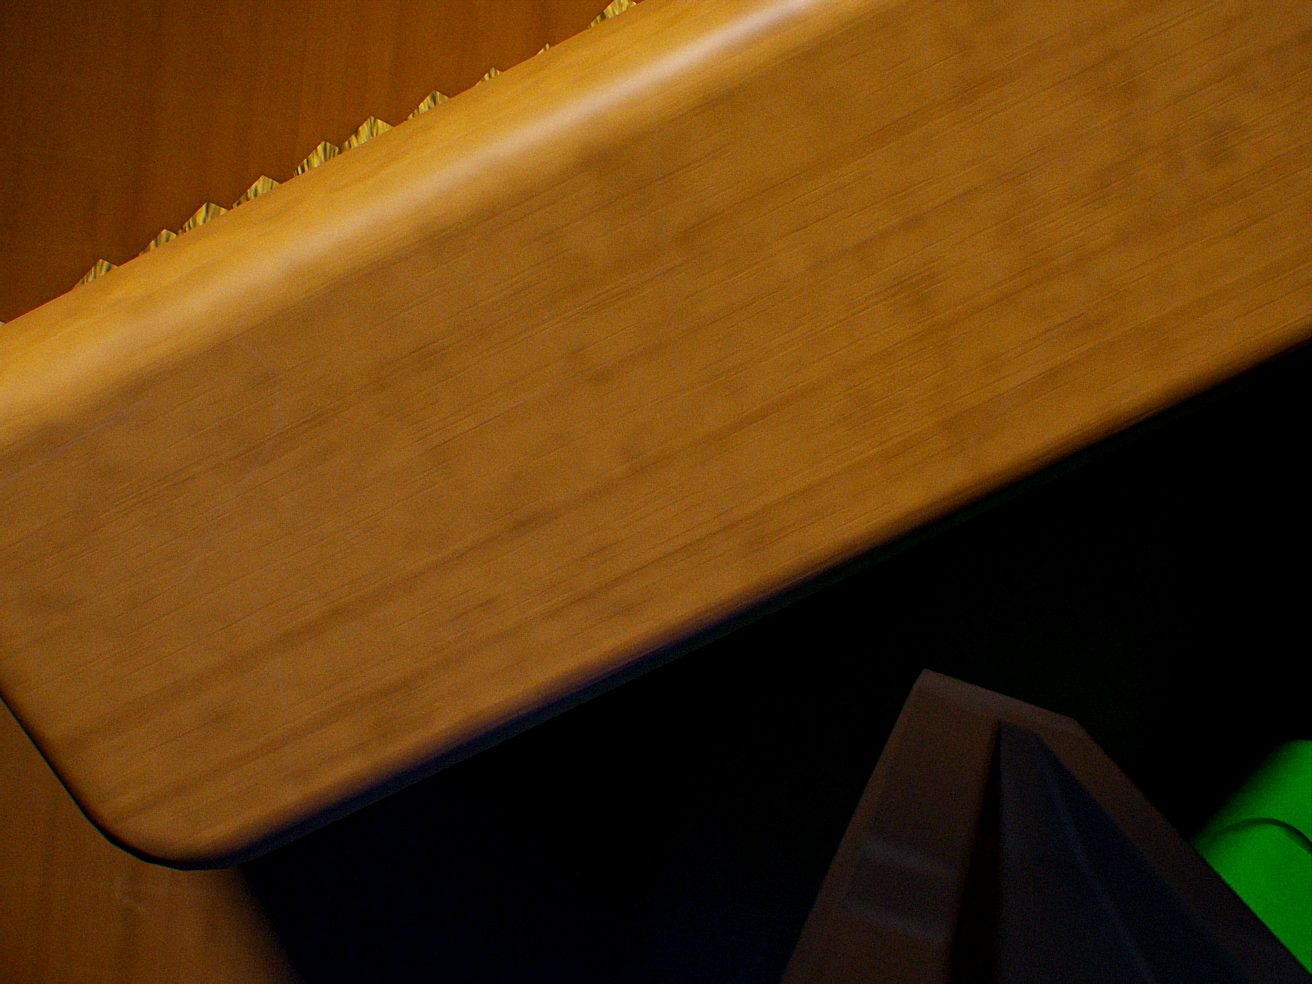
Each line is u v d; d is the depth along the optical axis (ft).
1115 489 0.918
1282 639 0.954
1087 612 0.939
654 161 0.687
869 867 0.363
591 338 0.708
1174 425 0.909
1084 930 0.412
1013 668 0.947
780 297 0.708
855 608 0.928
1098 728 0.962
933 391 0.726
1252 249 0.717
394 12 0.814
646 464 0.726
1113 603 0.939
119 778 0.753
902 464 0.735
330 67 0.820
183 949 0.961
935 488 0.740
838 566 0.748
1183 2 0.684
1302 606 0.948
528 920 0.973
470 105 0.714
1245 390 0.906
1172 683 0.957
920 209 0.701
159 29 0.808
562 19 0.821
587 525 0.733
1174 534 0.929
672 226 0.696
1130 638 0.946
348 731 0.754
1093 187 0.704
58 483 0.710
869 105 0.687
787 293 0.708
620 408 0.718
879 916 0.348
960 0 0.677
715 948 0.988
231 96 0.820
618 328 0.707
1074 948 0.406
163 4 0.805
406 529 0.727
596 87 0.683
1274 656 0.957
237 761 0.755
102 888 0.946
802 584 0.749
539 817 0.953
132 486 0.712
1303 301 0.726
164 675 0.739
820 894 0.400
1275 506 0.928
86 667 0.736
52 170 0.825
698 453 0.727
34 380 0.700
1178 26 0.686
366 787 0.763
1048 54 0.686
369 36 0.816
